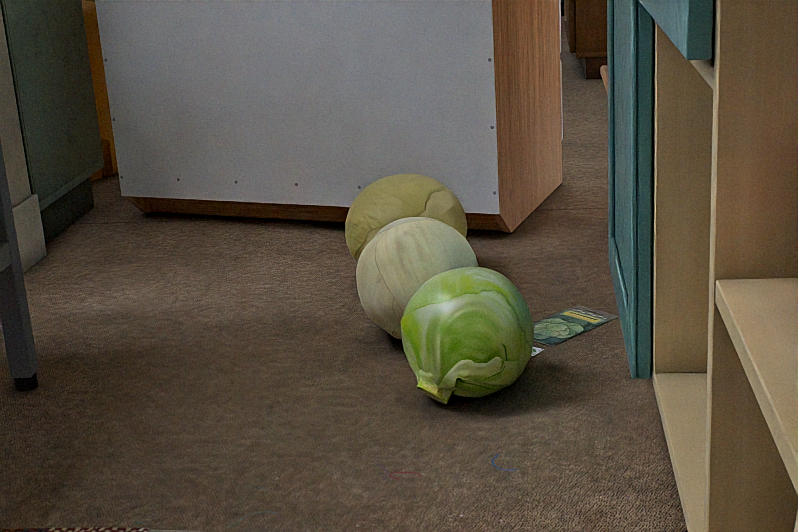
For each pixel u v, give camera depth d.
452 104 2.099
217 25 2.222
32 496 1.355
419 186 1.886
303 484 1.345
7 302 1.604
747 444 0.913
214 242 2.277
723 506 0.931
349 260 2.121
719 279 0.874
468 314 1.448
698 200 1.289
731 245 0.865
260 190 2.298
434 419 1.485
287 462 1.398
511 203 2.195
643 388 1.535
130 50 2.308
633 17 1.246
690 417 1.246
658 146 1.275
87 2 2.838
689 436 1.205
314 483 1.345
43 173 2.275
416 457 1.391
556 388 1.551
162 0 2.248
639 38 1.252
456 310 1.451
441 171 2.147
